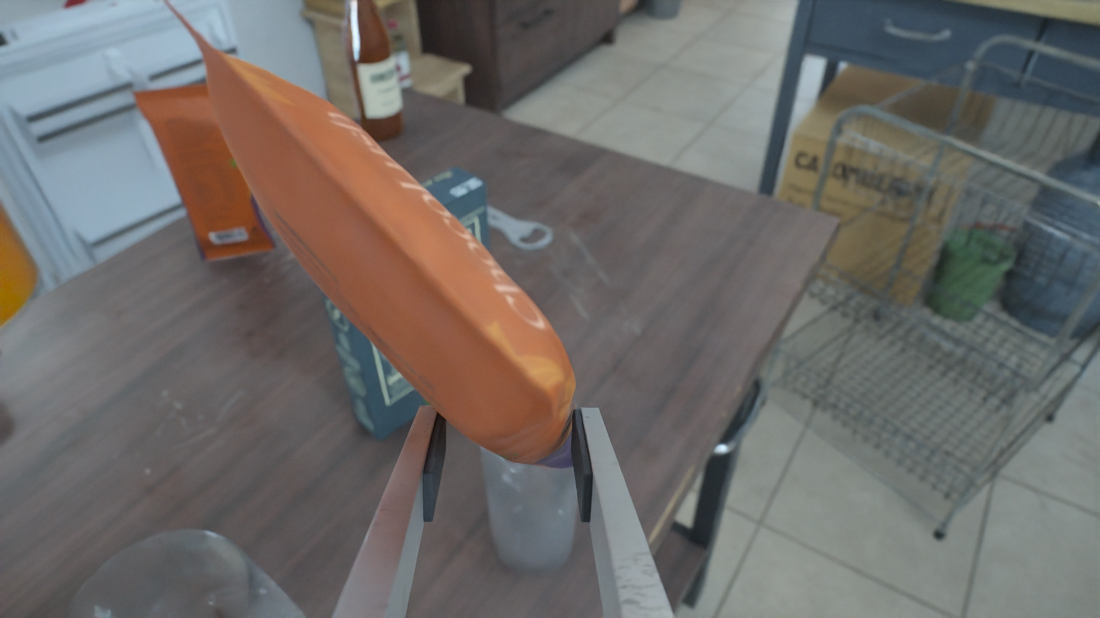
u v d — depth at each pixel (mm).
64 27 1554
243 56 2342
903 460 1593
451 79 2638
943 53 1674
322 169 100
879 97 2104
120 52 1648
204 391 656
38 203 1643
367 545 126
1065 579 1459
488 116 1051
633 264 794
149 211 1857
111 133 1707
